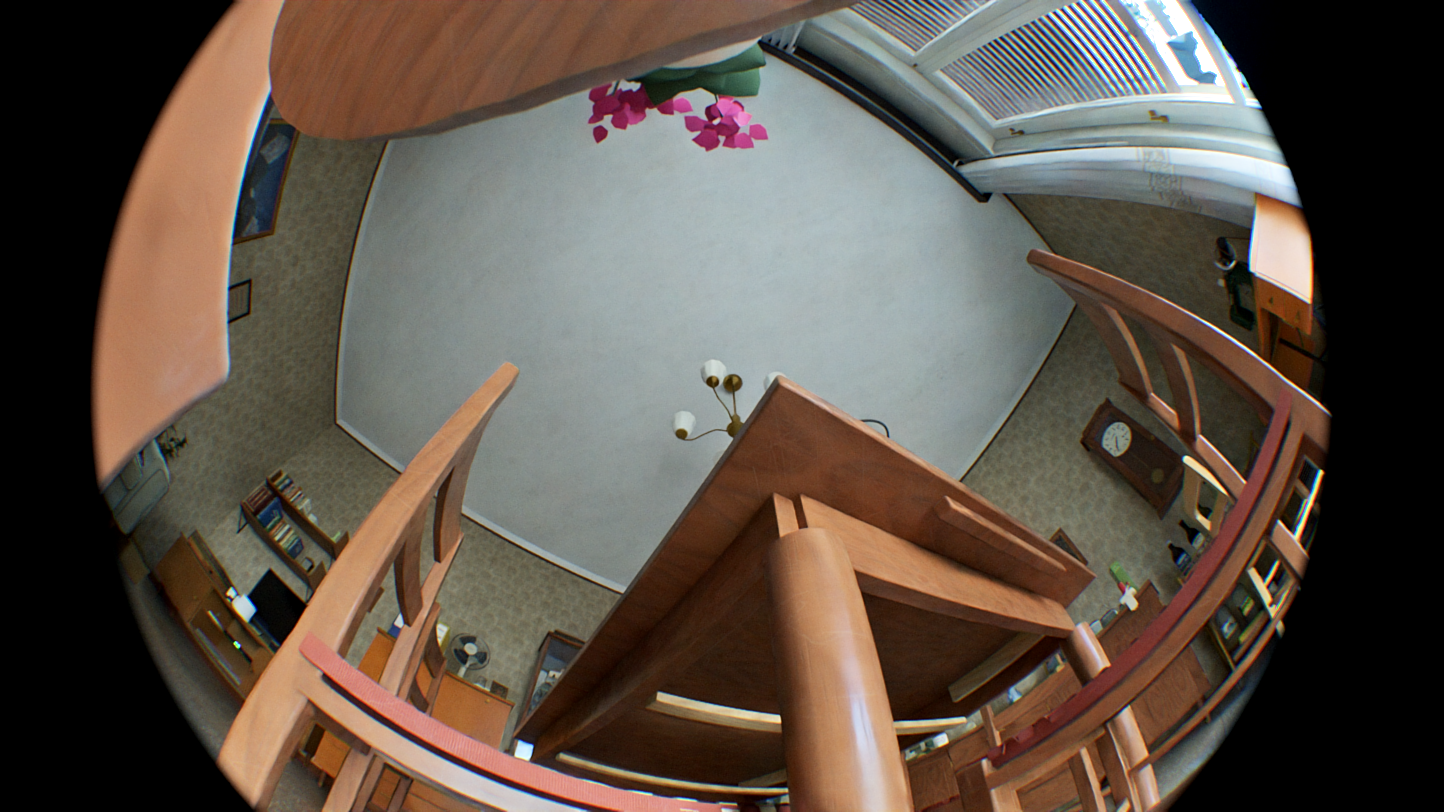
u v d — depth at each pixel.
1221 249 0.386
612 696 0.484
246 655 0.631
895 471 0.392
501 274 2.326
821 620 0.228
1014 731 0.940
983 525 0.399
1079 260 1.812
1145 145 0.575
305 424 2.219
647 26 0.085
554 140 1.997
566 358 2.548
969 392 2.587
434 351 2.532
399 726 0.110
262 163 0.817
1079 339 2.078
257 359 1.428
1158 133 0.467
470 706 1.439
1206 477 0.428
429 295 2.367
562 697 0.633
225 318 0.184
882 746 0.141
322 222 1.618
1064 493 1.799
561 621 2.722
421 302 2.385
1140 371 0.363
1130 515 1.252
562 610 2.818
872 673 0.191
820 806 0.116
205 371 0.163
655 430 2.737
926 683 0.611
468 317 2.436
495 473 2.928
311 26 0.052
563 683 0.604
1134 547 1.137
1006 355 2.465
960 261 2.230
